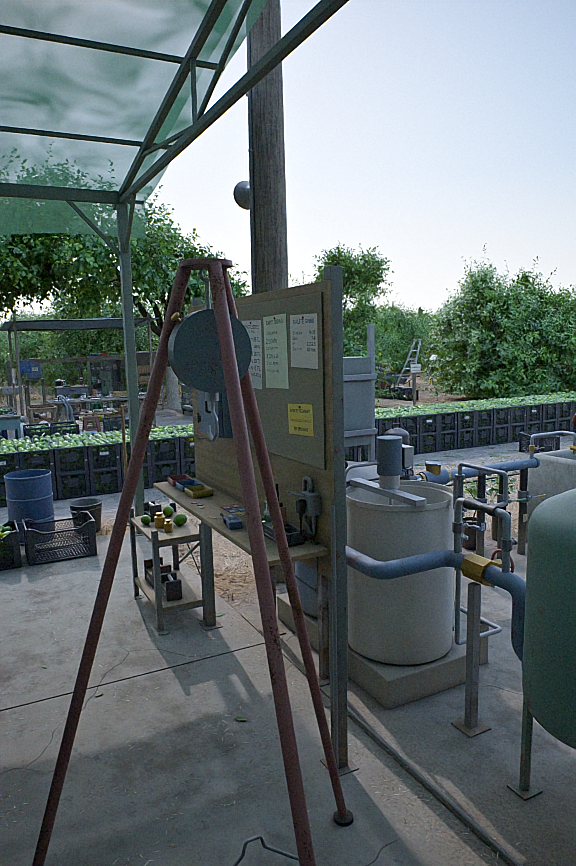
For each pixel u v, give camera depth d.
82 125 4.252
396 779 2.401
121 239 5.296
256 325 2.707
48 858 2.054
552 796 2.280
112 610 4.037
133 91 3.917
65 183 5.052
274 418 2.633
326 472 2.300
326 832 2.145
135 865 2.022
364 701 2.938
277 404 2.595
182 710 2.902
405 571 2.641
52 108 3.989
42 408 12.914
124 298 5.366
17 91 3.752
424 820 2.186
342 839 2.112
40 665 3.345
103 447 7.250
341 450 2.292
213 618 3.766
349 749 2.590
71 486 7.083
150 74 3.769
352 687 3.062
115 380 16.985
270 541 2.440
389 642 2.952
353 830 2.151
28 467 6.876
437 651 2.990
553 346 15.354
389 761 2.507
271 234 4.053
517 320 15.300
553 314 16.554
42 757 2.579
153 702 2.973
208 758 2.555
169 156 3.999
